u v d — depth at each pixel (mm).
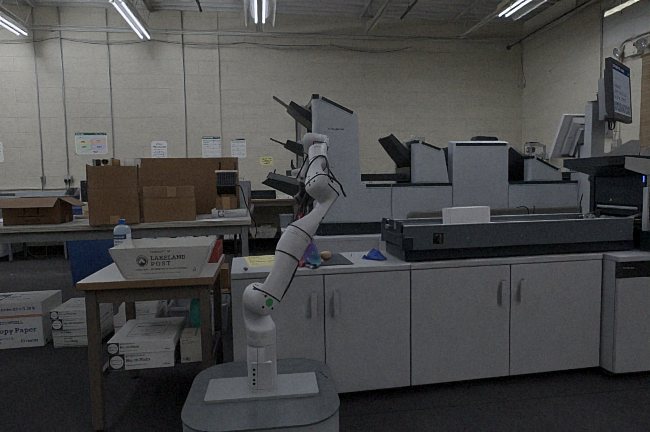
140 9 6192
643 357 2054
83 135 6206
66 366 2369
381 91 6763
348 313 1877
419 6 6266
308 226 1437
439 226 1932
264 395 1361
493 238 1982
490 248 2009
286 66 6534
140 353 1786
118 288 1672
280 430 1208
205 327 1750
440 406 1883
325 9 6354
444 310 1955
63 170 6203
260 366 1376
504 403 1899
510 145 7127
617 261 2006
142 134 6317
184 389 2080
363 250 2889
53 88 6108
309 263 1913
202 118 6418
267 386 1383
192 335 1867
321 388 1422
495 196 3091
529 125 6932
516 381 2102
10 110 6052
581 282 2070
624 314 2022
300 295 1834
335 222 2949
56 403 1967
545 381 2097
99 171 2453
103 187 2464
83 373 2277
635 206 2180
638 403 1879
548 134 6483
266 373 1380
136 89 6262
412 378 1951
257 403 1333
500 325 2010
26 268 5233
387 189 2977
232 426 1209
